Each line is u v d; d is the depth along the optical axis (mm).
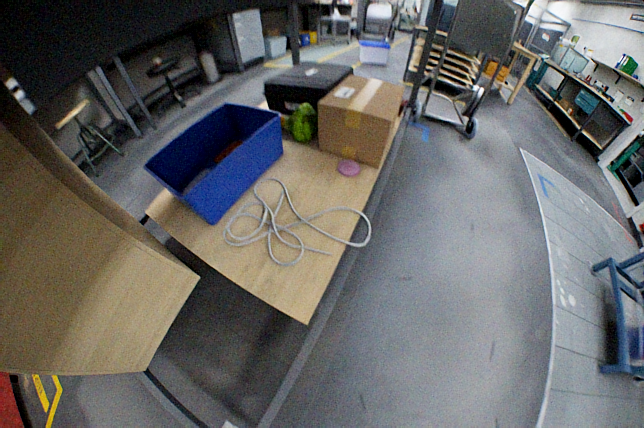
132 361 294
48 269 124
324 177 648
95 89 909
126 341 278
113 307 245
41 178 100
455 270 674
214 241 527
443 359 510
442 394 447
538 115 1789
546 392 351
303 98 745
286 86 725
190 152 618
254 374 503
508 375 436
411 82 1675
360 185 630
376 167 667
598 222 779
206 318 589
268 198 605
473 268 673
